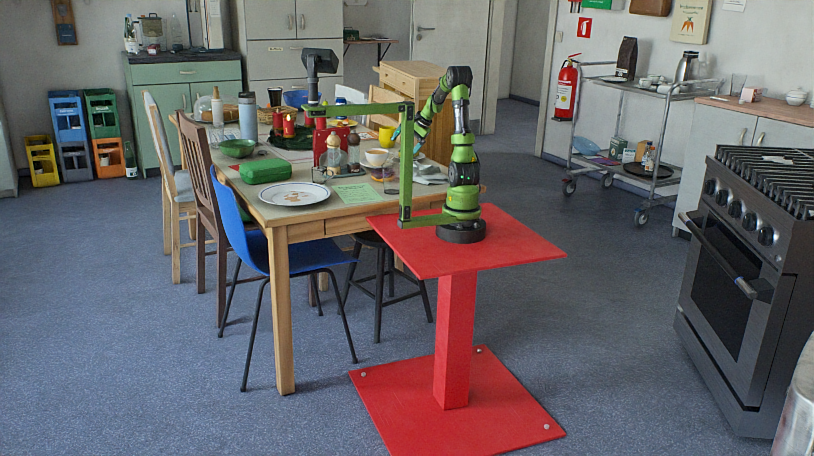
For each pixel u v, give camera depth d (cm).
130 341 275.9
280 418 231.3
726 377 233.8
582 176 520.3
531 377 258.9
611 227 416.1
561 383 255.6
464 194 205.4
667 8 425.1
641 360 272.5
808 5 352.8
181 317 295.8
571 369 264.9
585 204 456.7
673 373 264.2
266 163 250.5
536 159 564.6
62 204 429.2
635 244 390.7
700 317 260.8
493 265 194.0
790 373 212.4
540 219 426.4
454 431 225.3
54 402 236.5
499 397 244.0
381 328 291.3
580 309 312.7
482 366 262.9
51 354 265.3
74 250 361.3
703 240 243.4
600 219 429.3
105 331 282.9
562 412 238.7
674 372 264.8
